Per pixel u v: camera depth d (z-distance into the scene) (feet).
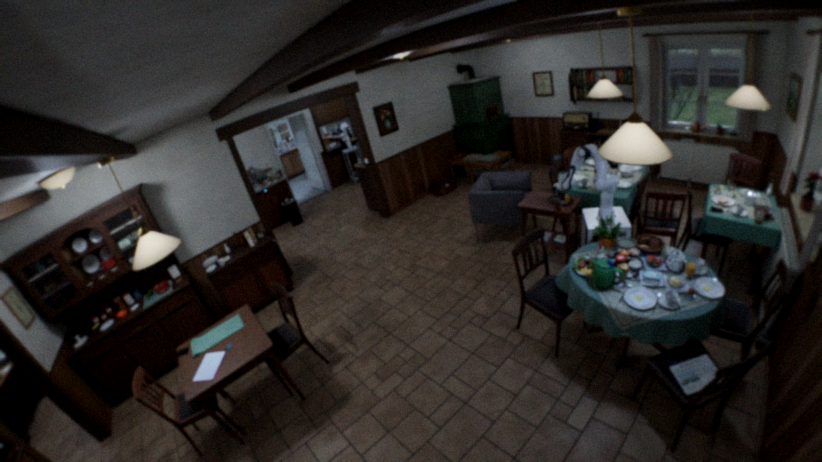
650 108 13.147
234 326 8.450
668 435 5.156
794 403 3.456
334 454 6.981
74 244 8.707
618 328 5.853
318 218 21.095
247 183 12.943
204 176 11.710
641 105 13.631
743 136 10.264
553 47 15.555
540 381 7.484
